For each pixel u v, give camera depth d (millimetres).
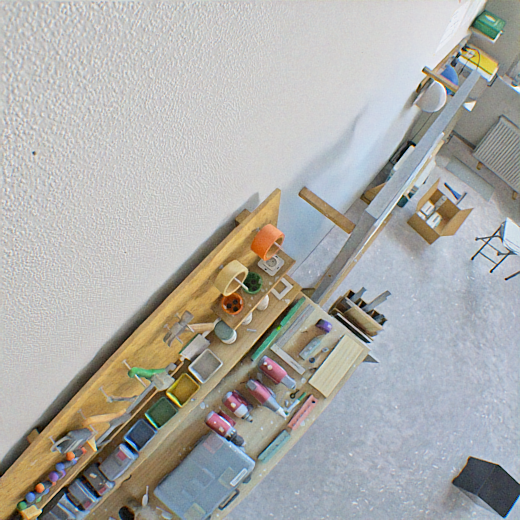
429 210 2721
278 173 910
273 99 614
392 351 2364
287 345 1557
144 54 319
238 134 605
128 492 1270
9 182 283
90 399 727
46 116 274
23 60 216
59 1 203
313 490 1988
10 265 349
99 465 1072
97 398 763
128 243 550
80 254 459
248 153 690
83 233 437
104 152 375
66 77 264
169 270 758
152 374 857
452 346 2367
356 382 2283
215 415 1228
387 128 1809
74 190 372
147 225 564
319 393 1472
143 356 852
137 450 1076
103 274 544
